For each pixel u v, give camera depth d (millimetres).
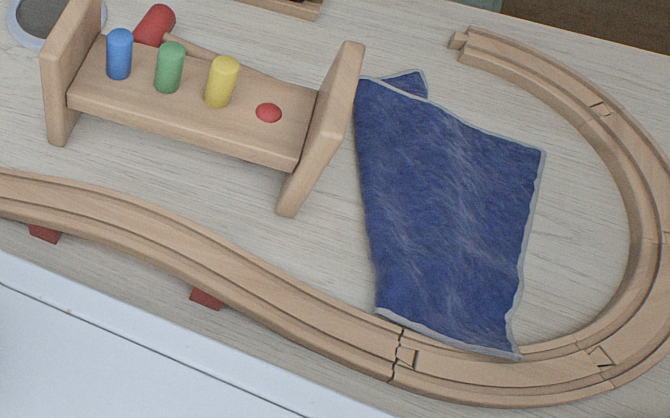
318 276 450
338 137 379
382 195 469
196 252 413
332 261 455
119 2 609
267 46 570
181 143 517
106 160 511
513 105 524
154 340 315
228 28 584
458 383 397
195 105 454
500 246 453
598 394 389
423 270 428
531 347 405
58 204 439
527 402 387
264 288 415
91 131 527
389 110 509
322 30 578
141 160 509
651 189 462
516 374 396
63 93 462
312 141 396
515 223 462
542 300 433
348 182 490
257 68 557
